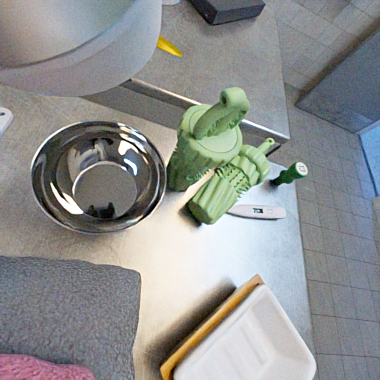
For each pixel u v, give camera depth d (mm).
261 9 518
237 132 188
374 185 2117
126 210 232
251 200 300
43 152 182
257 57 457
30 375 101
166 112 362
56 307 144
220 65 400
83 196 222
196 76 364
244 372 189
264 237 283
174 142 293
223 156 172
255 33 496
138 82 316
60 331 133
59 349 126
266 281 259
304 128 2094
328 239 1626
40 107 247
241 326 204
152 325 201
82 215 212
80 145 219
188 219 256
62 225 160
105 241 215
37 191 170
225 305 195
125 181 244
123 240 221
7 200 200
